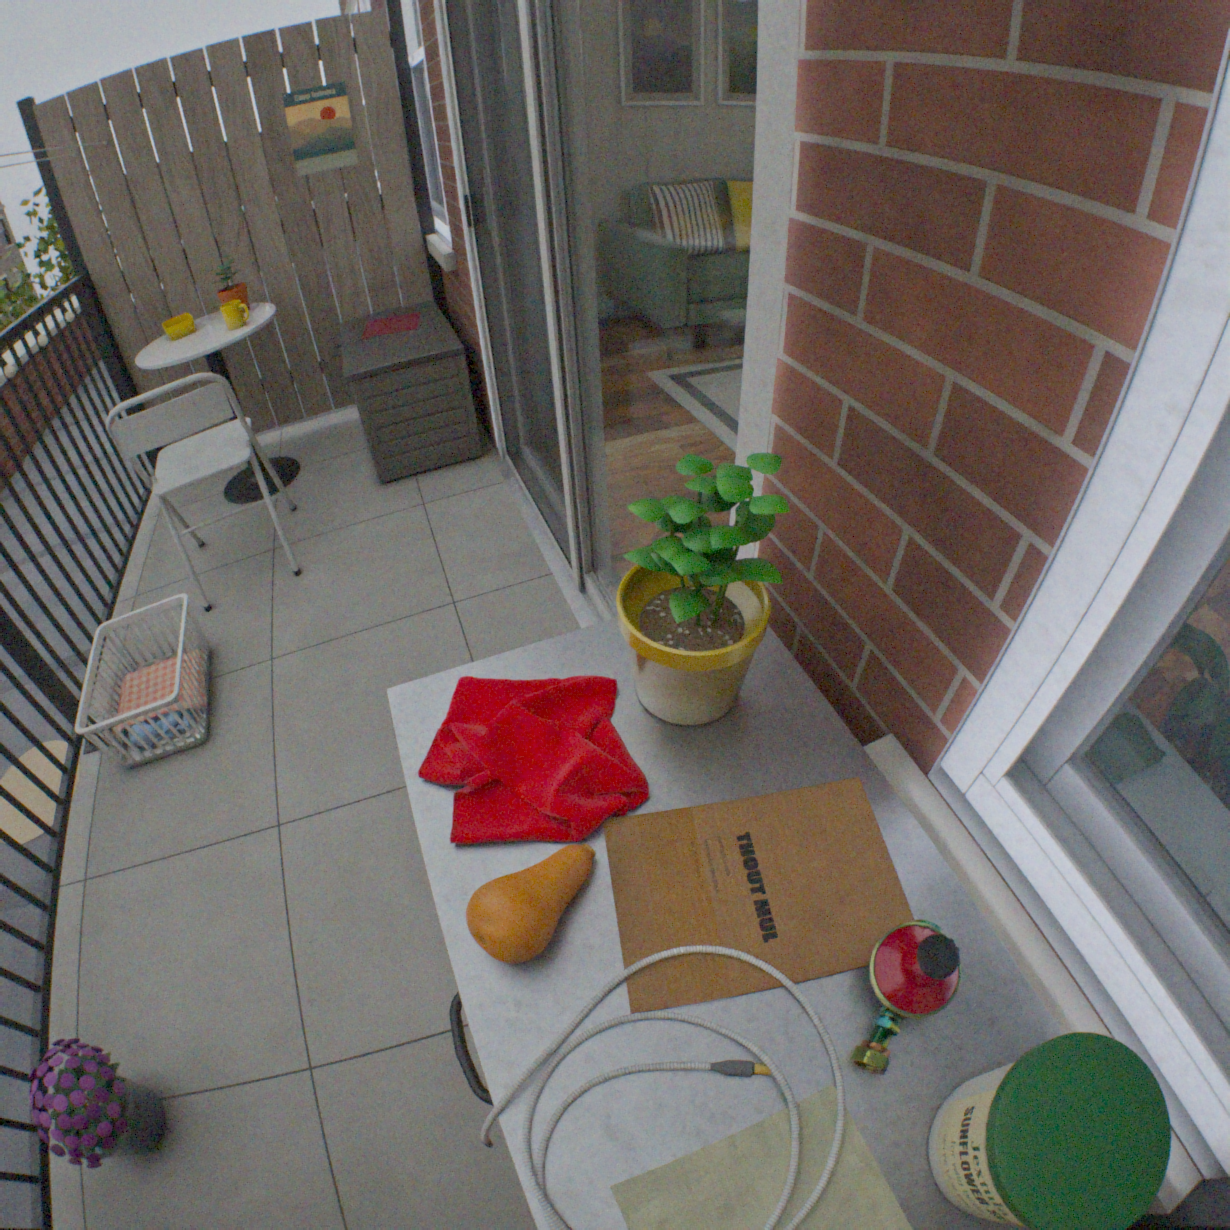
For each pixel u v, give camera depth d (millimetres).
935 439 447
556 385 1487
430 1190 882
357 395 2191
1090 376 302
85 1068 772
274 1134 935
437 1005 1138
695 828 530
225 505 2491
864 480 547
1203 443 251
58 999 1076
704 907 480
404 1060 1058
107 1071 796
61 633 1566
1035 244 301
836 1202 317
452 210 2007
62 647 1930
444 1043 1084
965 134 308
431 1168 912
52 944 1089
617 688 648
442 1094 1012
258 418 2787
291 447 2805
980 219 330
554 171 1117
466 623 1898
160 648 1807
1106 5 185
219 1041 1058
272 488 2528
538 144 1074
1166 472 279
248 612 1992
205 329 2118
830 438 574
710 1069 388
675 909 480
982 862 507
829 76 384
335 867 1357
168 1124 920
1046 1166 231
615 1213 326
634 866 509
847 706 685
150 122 1741
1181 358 246
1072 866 415
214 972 1166
